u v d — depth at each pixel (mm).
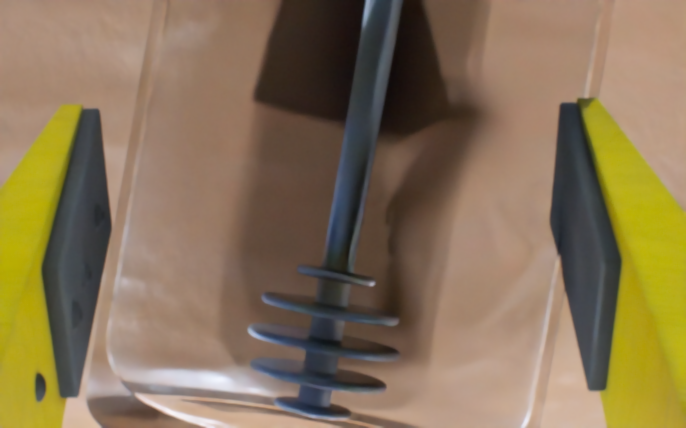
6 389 128
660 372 128
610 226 150
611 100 207
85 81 209
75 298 153
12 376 131
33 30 210
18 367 134
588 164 160
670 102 207
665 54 207
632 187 152
